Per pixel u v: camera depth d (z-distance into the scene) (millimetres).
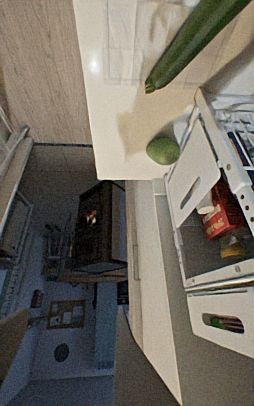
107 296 3279
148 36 261
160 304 472
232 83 324
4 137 1315
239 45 276
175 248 469
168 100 347
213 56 286
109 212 1800
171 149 374
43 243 3578
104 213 1777
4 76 1069
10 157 1296
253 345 190
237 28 258
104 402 2295
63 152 1621
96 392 2559
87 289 3734
